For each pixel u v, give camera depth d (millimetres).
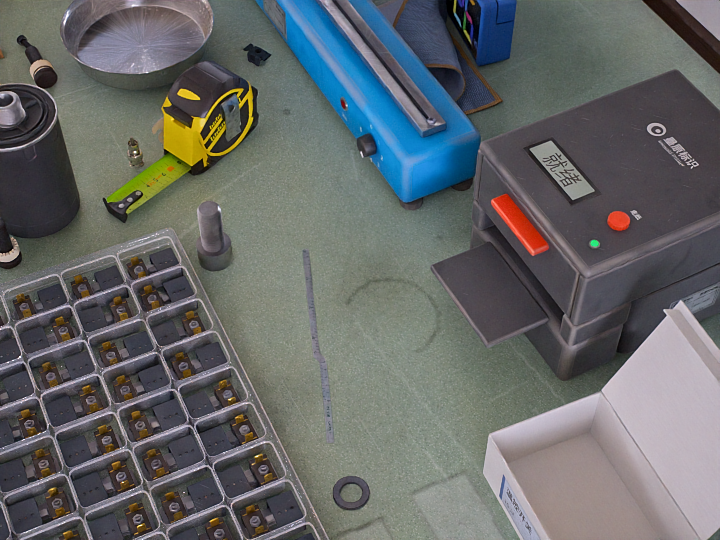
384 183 1117
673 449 851
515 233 905
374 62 1111
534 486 917
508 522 900
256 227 1083
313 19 1162
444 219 1089
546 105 1183
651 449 867
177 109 1083
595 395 906
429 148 1053
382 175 1123
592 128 949
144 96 1190
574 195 902
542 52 1232
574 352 936
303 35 1162
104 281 1024
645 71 1214
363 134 1110
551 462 931
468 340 1005
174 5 1252
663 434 859
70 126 1163
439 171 1073
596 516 902
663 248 884
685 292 952
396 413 959
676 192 906
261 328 1012
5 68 1215
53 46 1236
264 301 1030
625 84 1202
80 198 1104
